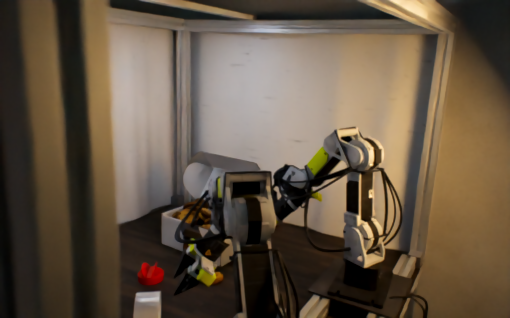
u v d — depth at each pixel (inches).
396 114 52.68
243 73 62.16
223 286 45.27
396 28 49.25
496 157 50.64
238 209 27.34
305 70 57.56
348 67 54.48
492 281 53.26
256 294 26.16
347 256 42.37
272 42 58.92
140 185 62.27
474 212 52.80
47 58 6.31
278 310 25.42
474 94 50.57
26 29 6.00
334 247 55.67
